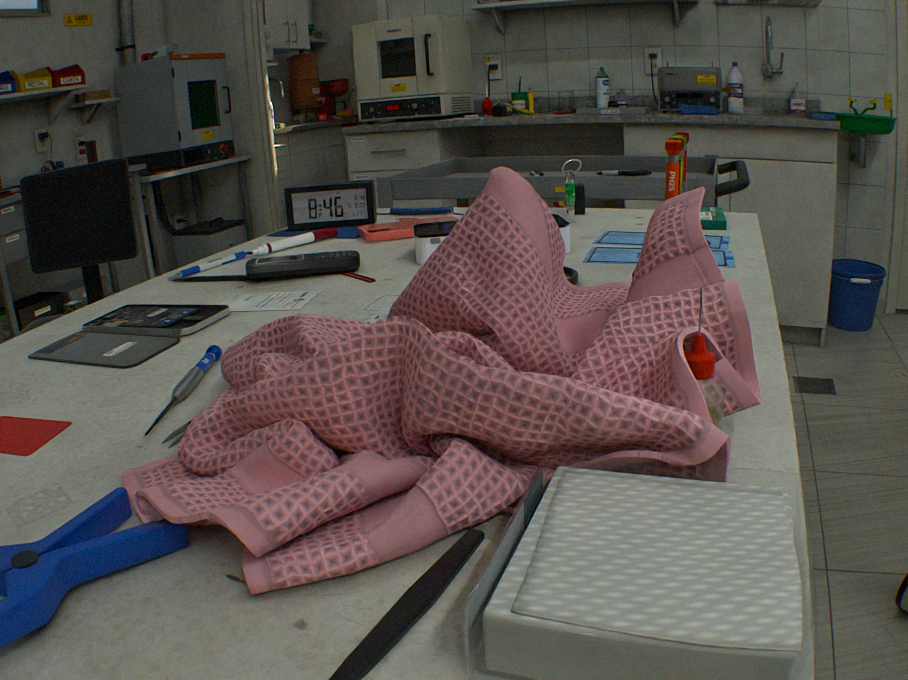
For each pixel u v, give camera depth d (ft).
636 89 10.008
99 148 11.398
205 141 11.520
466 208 3.962
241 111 12.509
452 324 1.475
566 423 1.017
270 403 1.151
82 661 0.781
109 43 11.170
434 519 0.990
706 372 1.114
